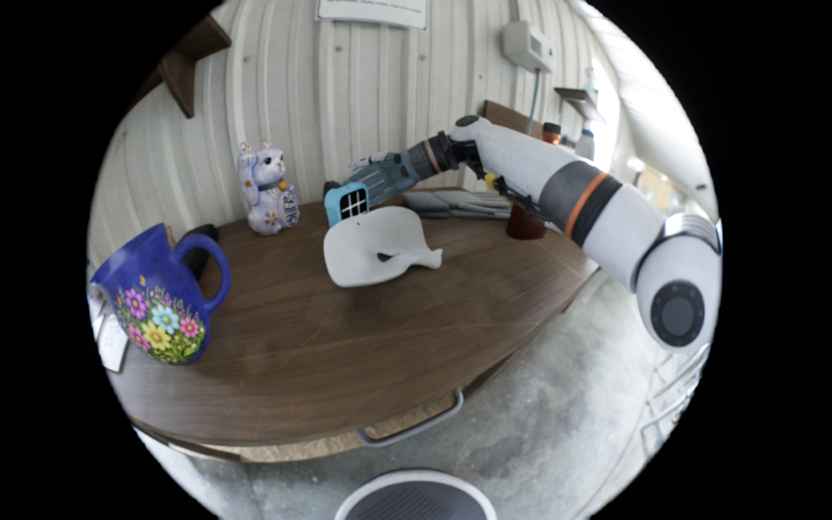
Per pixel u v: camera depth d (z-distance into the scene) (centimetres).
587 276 22.2
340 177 47.2
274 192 27.7
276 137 34.0
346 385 11.7
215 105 21.2
